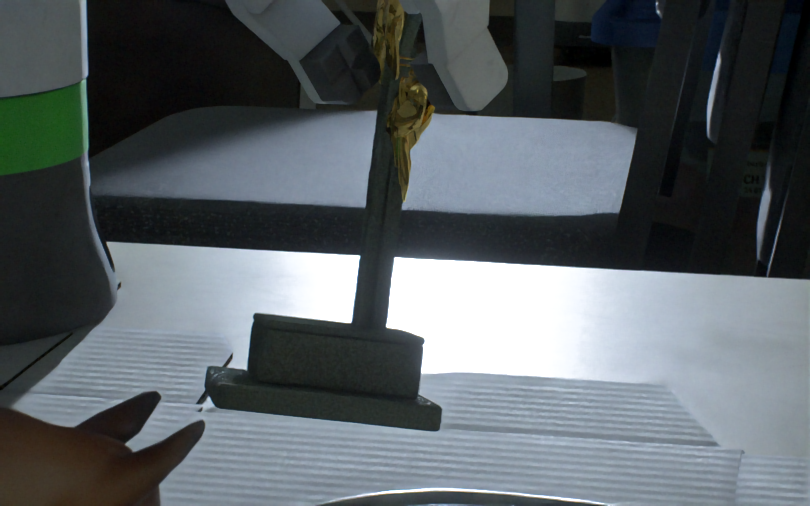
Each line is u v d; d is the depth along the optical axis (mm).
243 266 960
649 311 889
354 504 641
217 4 1931
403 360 592
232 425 724
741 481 674
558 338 847
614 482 672
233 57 1976
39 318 825
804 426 739
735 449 705
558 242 1296
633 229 1291
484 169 1442
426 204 1333
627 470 683
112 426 256
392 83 599
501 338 846
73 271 842
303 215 1325
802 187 1266
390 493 646
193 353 810
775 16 1245
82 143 857
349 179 1404
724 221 1279
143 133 1569
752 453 710
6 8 801
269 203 1340
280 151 1500
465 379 780
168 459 246
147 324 862
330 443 707
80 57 847
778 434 730
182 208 1341
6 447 240
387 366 591
